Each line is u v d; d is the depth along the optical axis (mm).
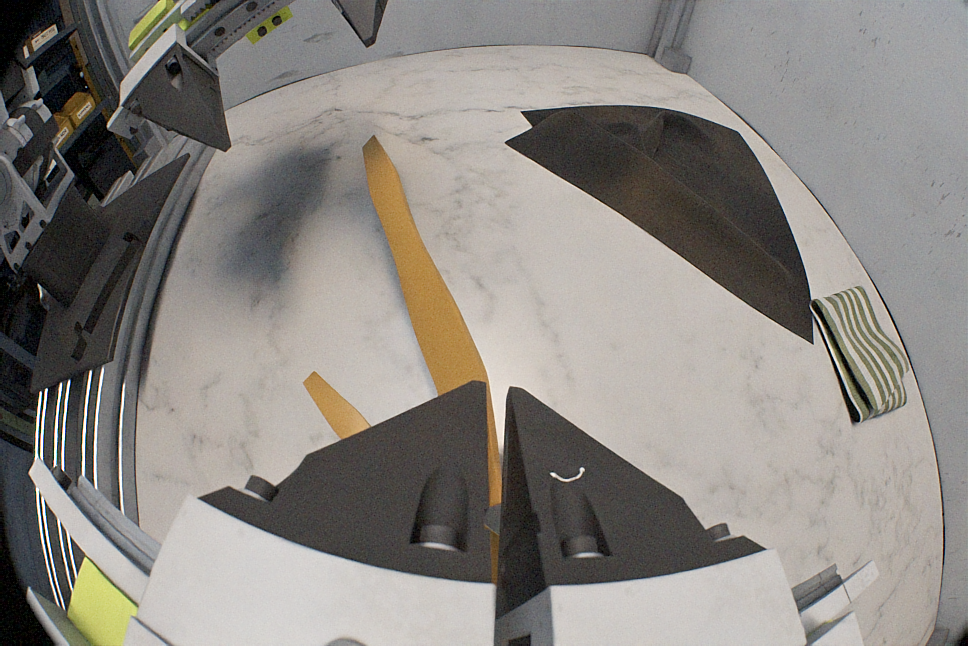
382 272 201
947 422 124
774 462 152
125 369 134
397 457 52
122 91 57
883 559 98
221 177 252
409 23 349
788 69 262
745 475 149
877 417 162
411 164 254
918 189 146
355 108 305
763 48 282
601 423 164
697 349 187
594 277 208
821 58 203
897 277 204
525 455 62
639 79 389
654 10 389
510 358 179
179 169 196
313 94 332
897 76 114
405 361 175
